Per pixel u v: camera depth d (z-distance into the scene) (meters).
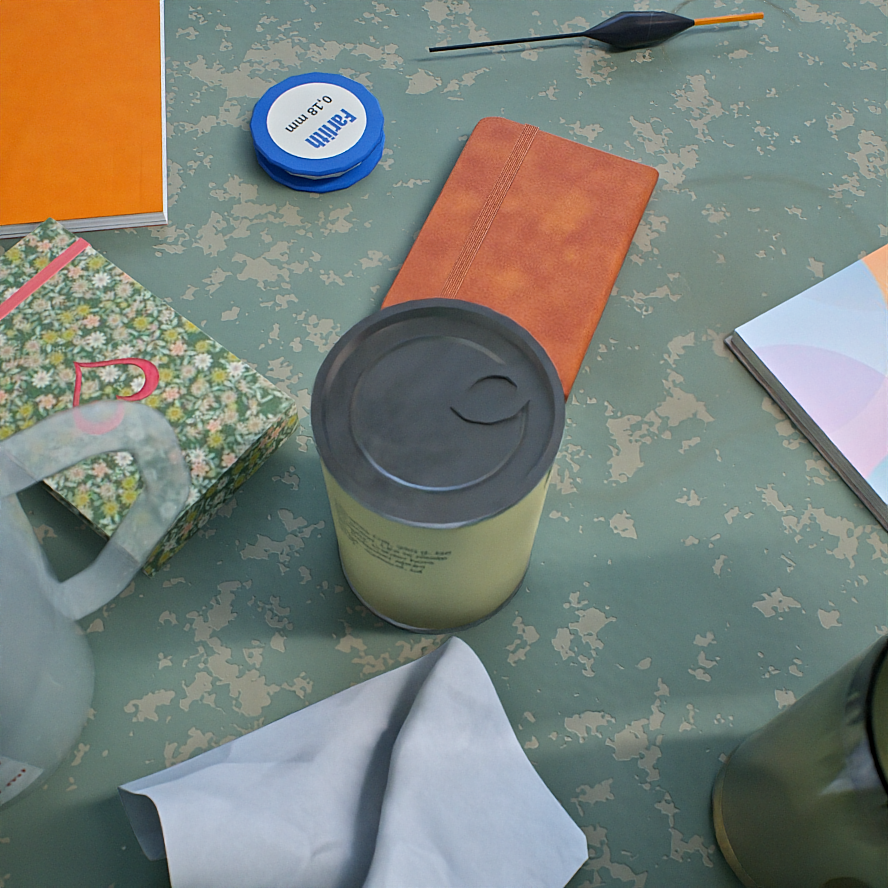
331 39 0.510
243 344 0.434
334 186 0.468
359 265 0.453
